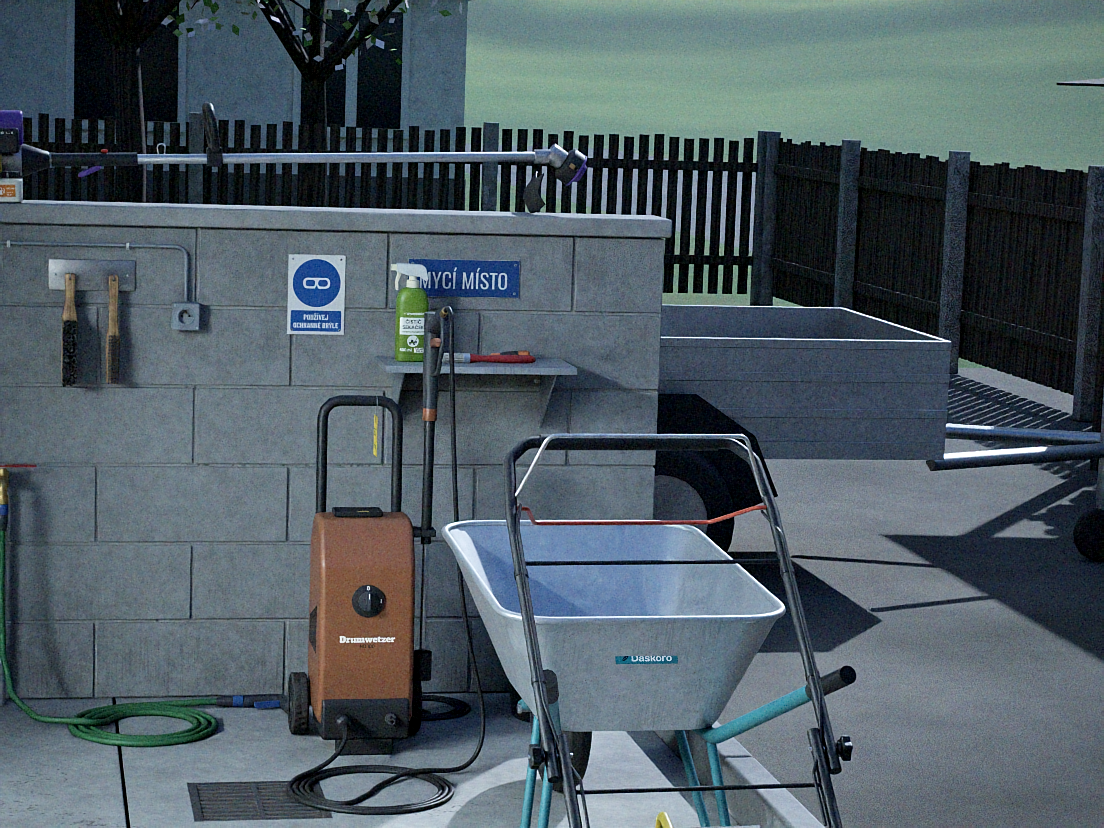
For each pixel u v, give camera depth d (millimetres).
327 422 6270
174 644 6627
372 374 6629
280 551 6647
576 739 5723
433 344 6075
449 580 6751
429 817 5666
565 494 6781
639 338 6760
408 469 6685
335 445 6637
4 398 6449
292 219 6509
